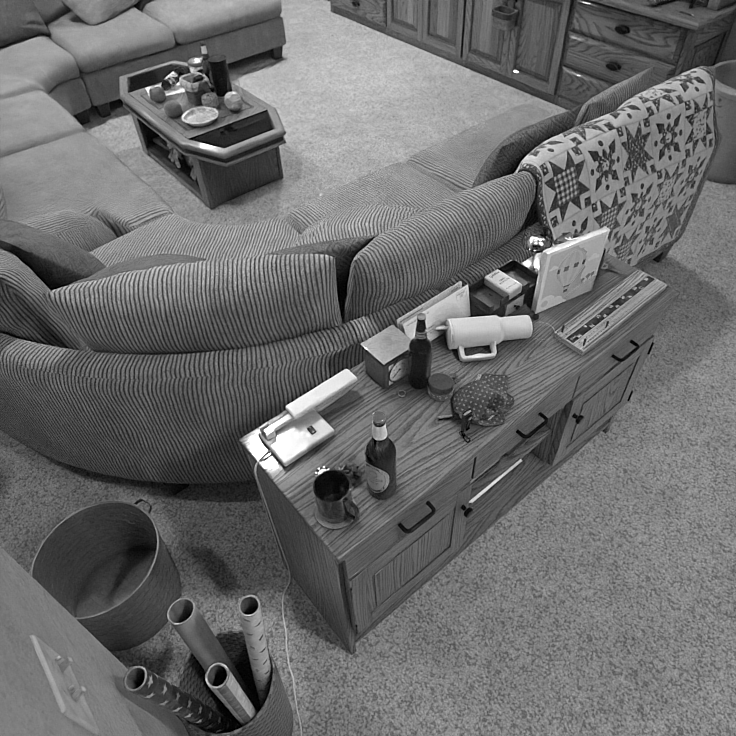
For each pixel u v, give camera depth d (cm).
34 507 222.3
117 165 294.2
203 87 342.7
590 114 237.2
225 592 199.0
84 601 198.0
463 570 201.6
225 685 107.5
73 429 193.9
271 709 142.5
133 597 169.8
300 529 151.5
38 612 88.6
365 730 171.2
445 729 170.8
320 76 469.5
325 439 149.6
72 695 77.2
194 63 361.0
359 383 162.7
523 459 204.7
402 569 163.5
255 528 214.1
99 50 402.0
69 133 323.3
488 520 205.3
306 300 169.0
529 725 170.8
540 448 201.5
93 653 108.2
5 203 263.8
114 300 164.7
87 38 406.2
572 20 383.6
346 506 131.0
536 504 217.2
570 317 177.4
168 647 187.9
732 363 259.4
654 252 278.9
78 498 224.3
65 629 98.5
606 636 186.3
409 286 183.3
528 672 180.1
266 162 355.1
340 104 436.1
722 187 350.0
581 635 186.7
